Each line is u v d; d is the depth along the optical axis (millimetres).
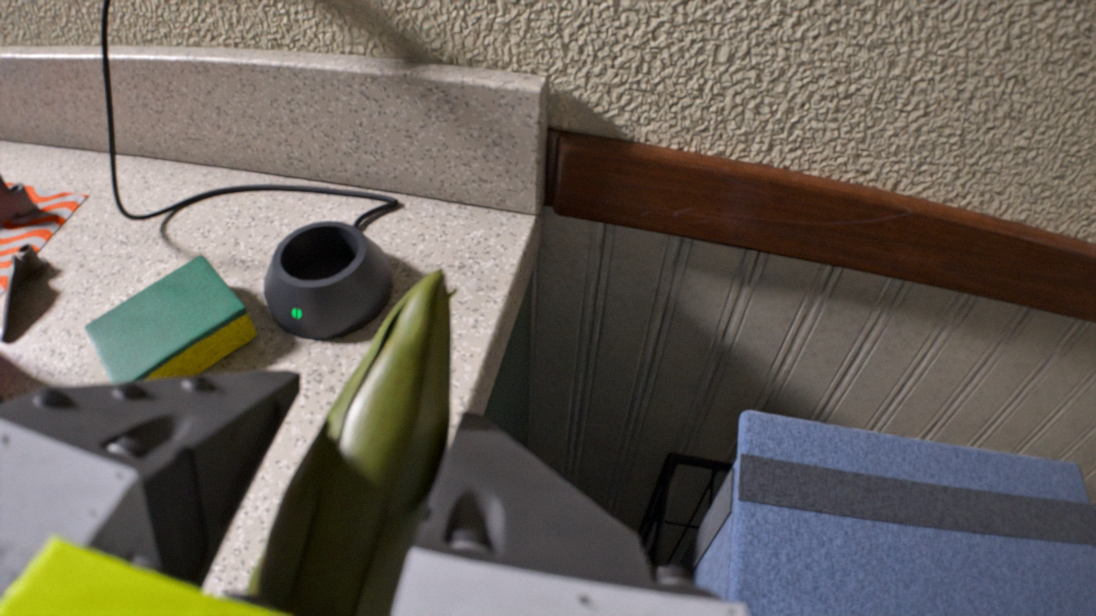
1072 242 335
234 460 105
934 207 347
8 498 61
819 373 483
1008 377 439
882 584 261
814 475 300
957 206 351
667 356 507
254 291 355
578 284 471
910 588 259
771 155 360
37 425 76
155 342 297
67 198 409
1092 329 386
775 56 317
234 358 323
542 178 392
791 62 317
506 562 79
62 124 435
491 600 70
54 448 70
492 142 373
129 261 368
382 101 367
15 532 57
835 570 267
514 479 107
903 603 255
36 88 412
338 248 363
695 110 351
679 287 451
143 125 419
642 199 389
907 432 512
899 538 277
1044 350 411
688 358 503
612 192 390
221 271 365
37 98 420
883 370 465
